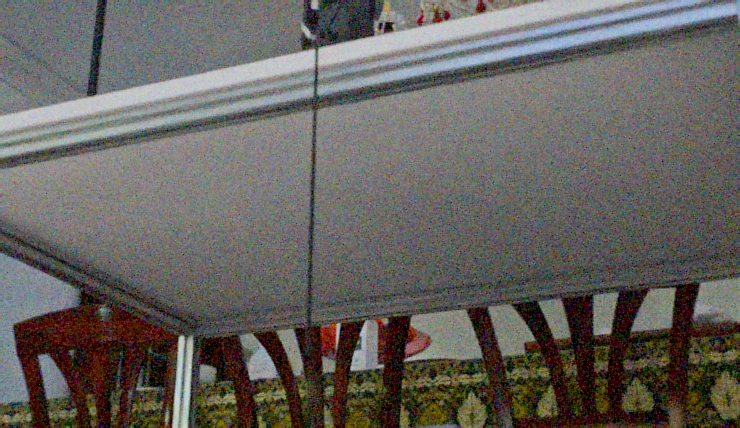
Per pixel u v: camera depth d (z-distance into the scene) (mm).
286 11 5394
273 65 1438
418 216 1874
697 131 1570
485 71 1349
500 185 1751
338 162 1677
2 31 5587
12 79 5765
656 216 1864
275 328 2375
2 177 1739
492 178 1726
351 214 1868
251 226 1923
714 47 1359
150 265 2114
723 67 1403
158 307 2316
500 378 2330
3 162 1612
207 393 2818
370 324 2865
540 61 1325
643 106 1502
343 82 1398
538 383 2498
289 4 5337
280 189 1773
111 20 5483
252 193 1789
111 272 2154
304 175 1722
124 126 1515
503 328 8152
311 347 2508
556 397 2295
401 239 1975
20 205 1845
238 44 5683
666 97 1478
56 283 5891
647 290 2253
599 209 1838
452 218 1881
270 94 1447
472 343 8205
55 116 1558
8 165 1611
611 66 1404
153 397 2876
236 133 1589
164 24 5513
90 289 2150
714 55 1376
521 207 1833
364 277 2168
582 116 1531
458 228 1923
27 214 1881
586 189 1762
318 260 2080
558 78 1433
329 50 1411
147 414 2866
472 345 8199
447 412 2558
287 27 5528
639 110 1513
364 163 1679
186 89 1481
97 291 2148
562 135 1586
